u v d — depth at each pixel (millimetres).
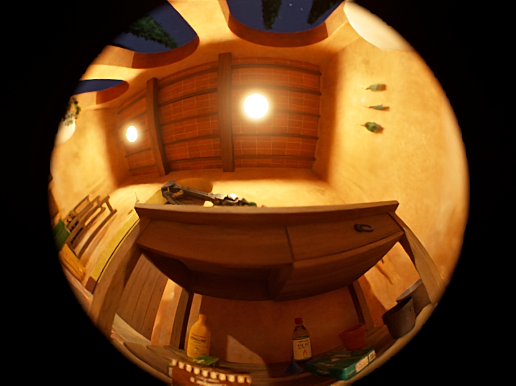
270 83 1627
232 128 2071
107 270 107
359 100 848
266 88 1669
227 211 318
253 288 546
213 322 395
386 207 327
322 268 244
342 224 324
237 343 300
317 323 372
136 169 2278
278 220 328
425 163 283
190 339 208
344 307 411
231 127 1922
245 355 236
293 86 1641
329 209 321
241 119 1988
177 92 1562
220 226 333
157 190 1677
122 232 862
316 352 207
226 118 1772
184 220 330
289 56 1239
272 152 2331
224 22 408
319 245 268
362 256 245
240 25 610
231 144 2023
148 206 319
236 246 277
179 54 904
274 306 506
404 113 358
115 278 112
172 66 1055
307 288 348
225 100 1606
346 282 414
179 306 376
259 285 562
